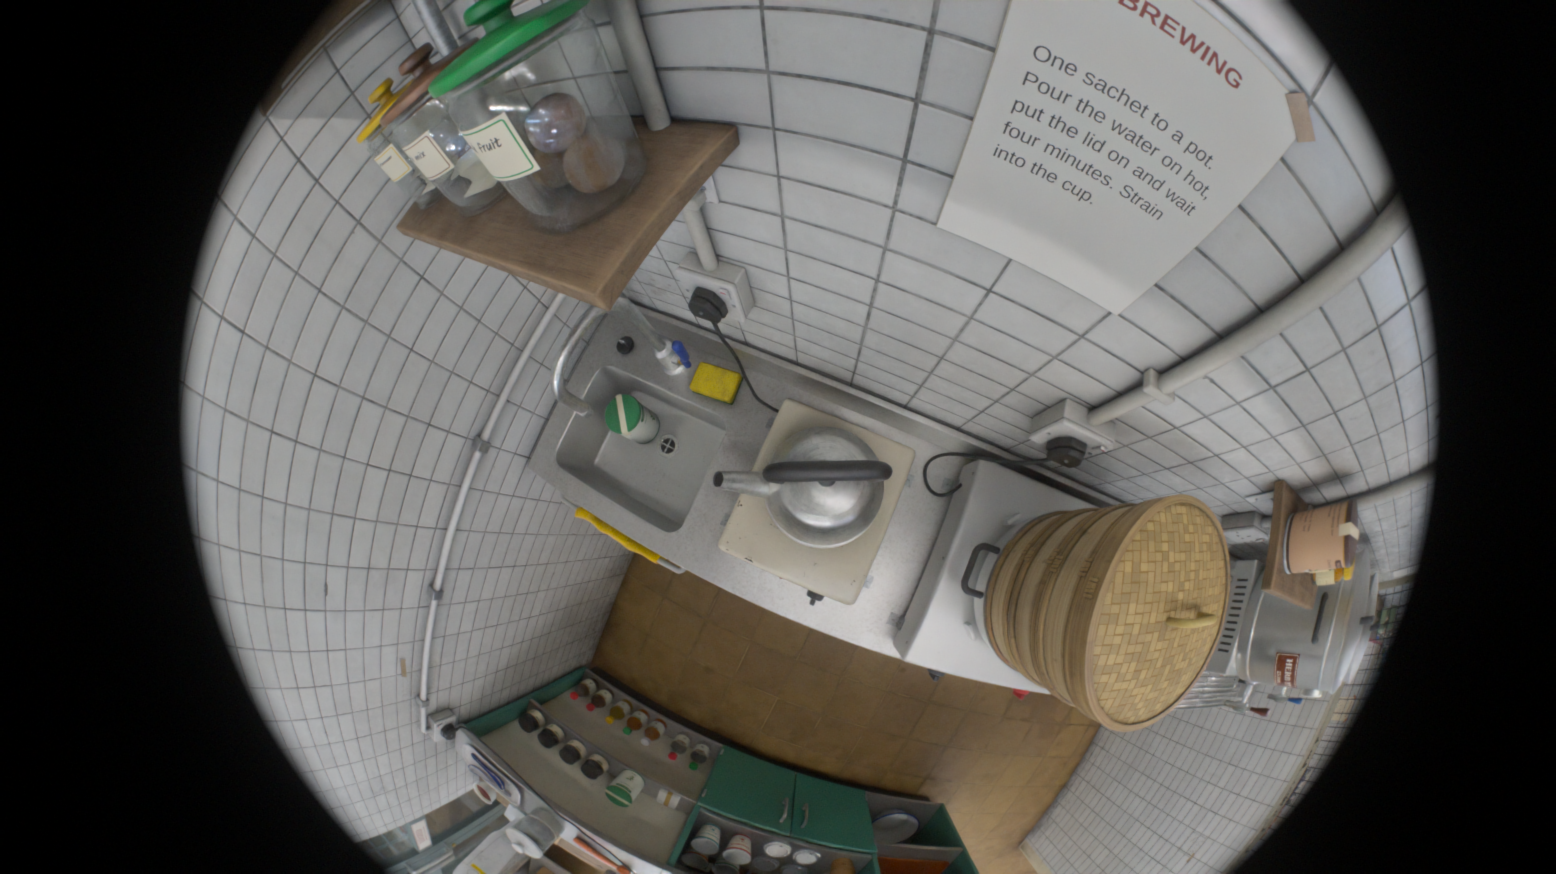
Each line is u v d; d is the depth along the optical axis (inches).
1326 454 5.70
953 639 20.29
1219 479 13.28
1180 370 9.17
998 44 4.67
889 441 25.57
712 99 8.77
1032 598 14.19
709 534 26.44
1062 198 7.37
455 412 19.35
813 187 11.15
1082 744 43.26
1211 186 4.25
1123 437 15.71
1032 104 5.58
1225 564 9.60
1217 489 14.14
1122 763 31.99
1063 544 14.15
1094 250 8.16
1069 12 3.17
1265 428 8.31
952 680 50.58
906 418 25.47
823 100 7.88
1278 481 9.45
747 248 15.91
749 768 39.76
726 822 27.04
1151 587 9.39
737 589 25.29
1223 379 8.51
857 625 24.43
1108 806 26.41
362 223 8.19
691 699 50.21
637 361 30.45
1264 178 2.92
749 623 54.41
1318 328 3.80
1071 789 37.68
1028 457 24.00
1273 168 2.52
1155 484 18.02
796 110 8.46
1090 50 3.67
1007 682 19.10
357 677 8.56
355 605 10.46
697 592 55.84
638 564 57.04
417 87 3.73
